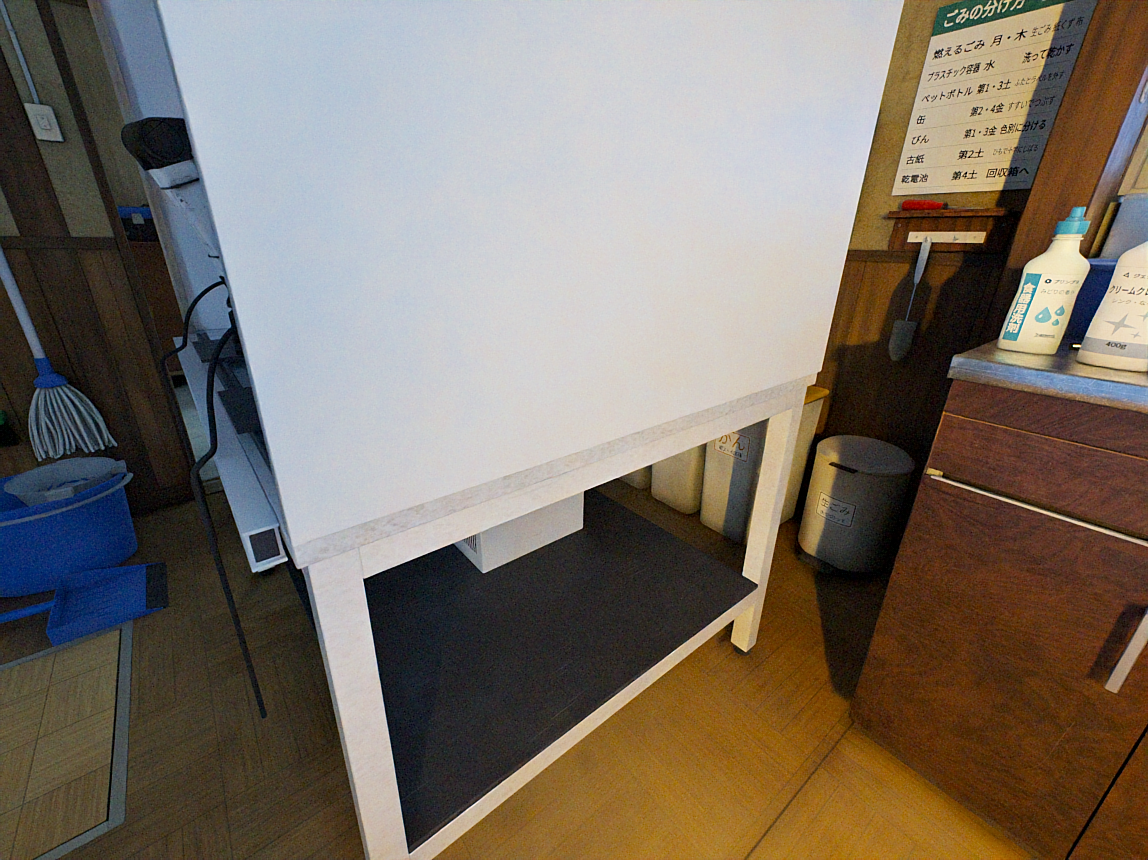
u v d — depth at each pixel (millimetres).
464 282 460
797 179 748
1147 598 653
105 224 1596
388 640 1004
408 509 502
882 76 809
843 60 730
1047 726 767
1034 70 1222
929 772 923
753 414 915
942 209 1371
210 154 325
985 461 749
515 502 606
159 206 1170
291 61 336
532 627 1040
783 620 1391
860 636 1342
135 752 1034
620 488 2082
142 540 1710
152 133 819
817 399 1747
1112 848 743
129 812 932
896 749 962
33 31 1407
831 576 1571
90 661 1244
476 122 424
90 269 1606
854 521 1493
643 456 742
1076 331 860
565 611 1084
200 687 1174
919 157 1425
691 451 1791
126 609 1402
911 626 887
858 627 1372
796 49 657
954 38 1318
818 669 1239
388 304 423
